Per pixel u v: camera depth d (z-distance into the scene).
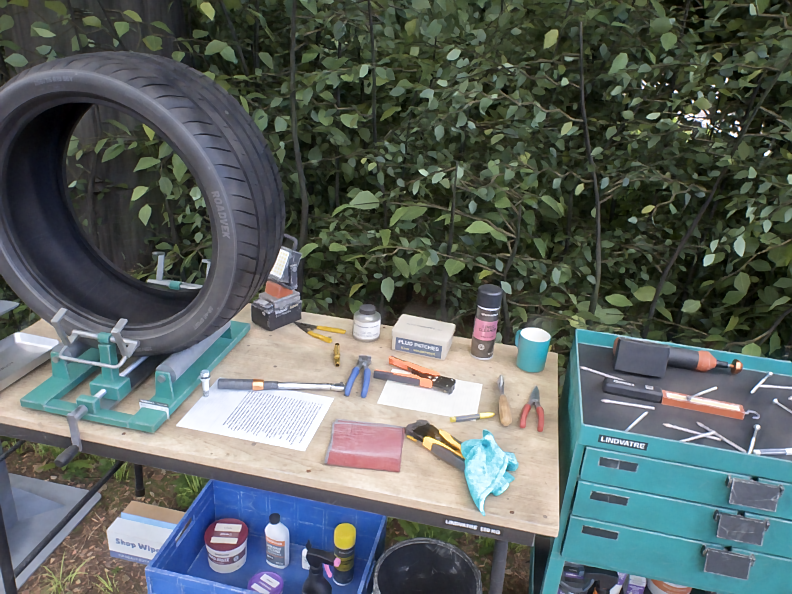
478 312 1.751
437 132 1.980
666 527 1.440
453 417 1.519
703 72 2.064
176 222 2.790
